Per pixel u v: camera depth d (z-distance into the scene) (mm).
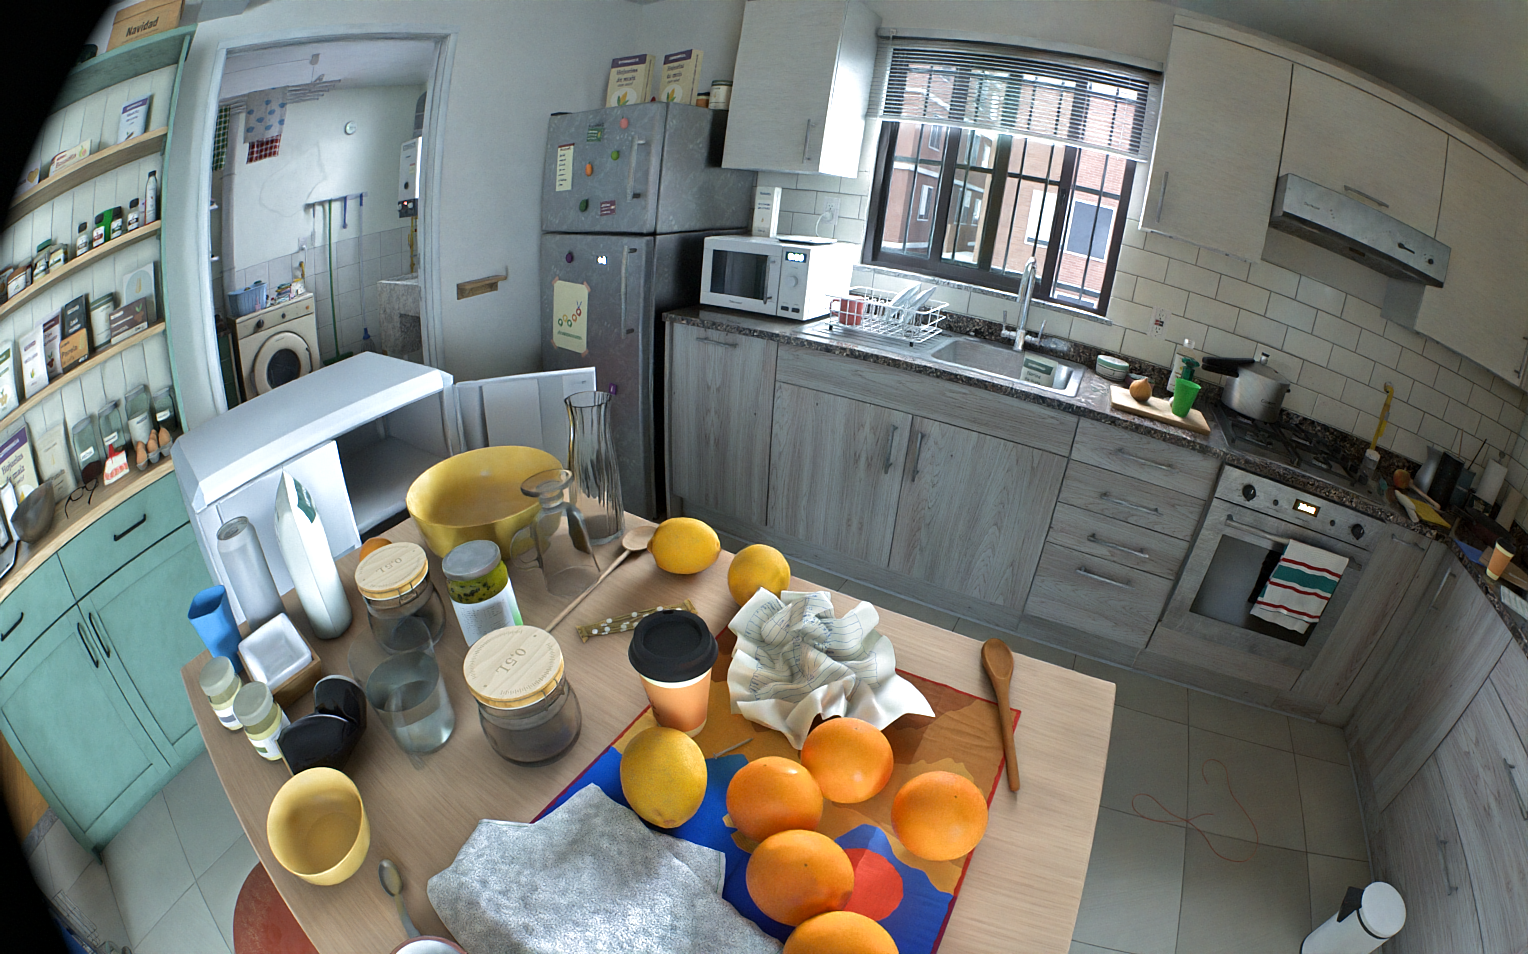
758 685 613
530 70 1767
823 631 655
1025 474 1868
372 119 2510
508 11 1488
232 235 1788
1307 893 1224
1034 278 2040
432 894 300
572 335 2161
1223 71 1315
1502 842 706
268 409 881
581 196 1884
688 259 2132
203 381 955
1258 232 1505
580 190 1875
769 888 368
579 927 325
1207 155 1464
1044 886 452
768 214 2173
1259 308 1875
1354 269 1654
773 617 668
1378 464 1868
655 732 465
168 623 736
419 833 367
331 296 2822
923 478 2001
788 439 2126
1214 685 1983
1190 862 1362
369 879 305
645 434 2248
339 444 1273
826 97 1790
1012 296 2178
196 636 843
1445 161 1104
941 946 395
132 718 548
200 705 336
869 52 1887
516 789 444
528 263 2265
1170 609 1822
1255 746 1769
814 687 596
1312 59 1163
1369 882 1216
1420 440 1772
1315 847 1369
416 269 3444
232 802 278
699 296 2282
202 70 438
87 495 456
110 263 416
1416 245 1191
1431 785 1099
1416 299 1380
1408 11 752
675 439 2318
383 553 532
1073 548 1909
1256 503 1585
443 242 1792
